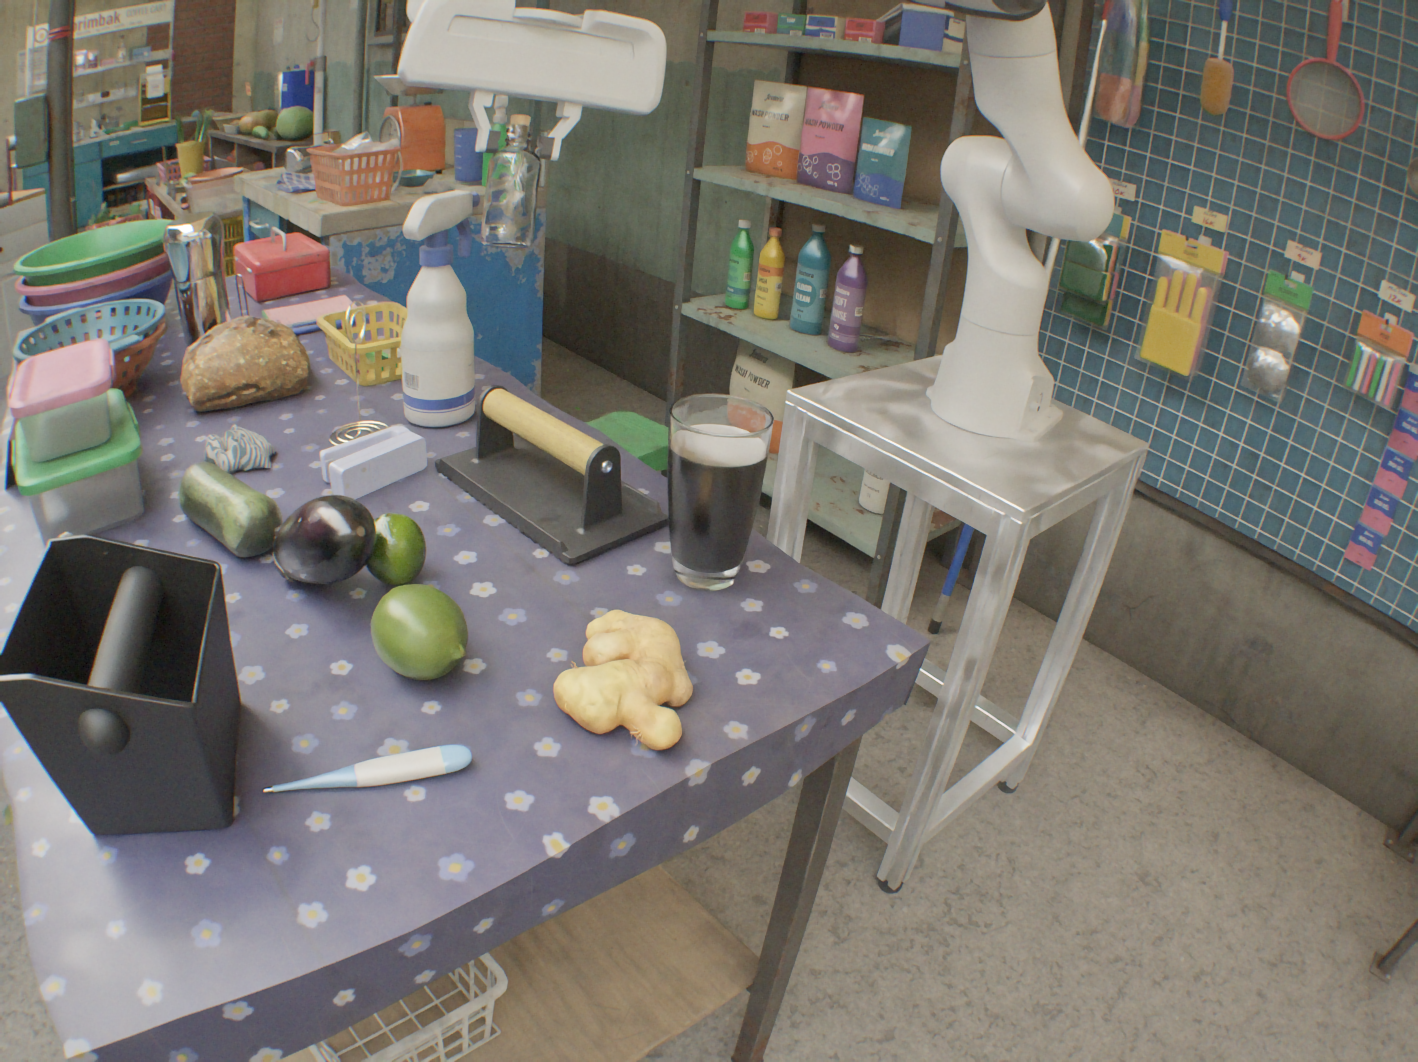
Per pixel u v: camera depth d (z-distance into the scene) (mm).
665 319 2866
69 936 326
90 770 362
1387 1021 986
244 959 352
